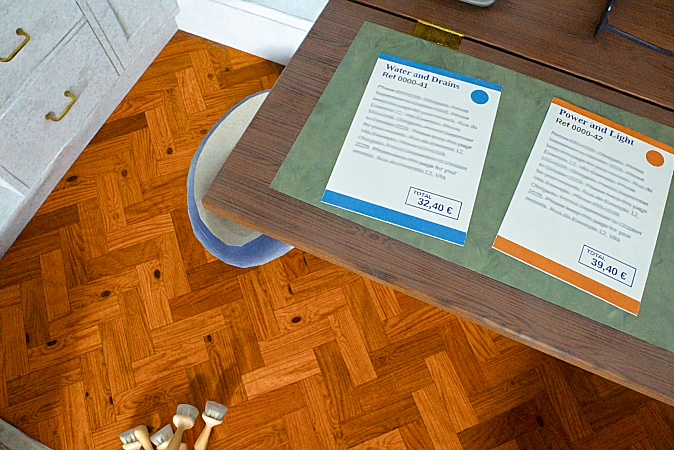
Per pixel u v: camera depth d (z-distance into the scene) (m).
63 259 1.240
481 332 1.175
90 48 1.204
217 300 1.201
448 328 1.179
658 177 0.486
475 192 0.475
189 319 1.180
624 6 0.591
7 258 1.239
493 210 0.468
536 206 0.470
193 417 1.054
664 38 0.569
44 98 1.129
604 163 0.491
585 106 0.523
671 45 0.565
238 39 1.498
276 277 1.228
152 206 1.307
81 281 1.216
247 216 0.463
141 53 1.398
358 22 0.571
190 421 1.037
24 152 1.134
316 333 1.170
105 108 1.399
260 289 1.214
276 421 1.086
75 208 1.301
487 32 0.566
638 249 0.452
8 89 1.025
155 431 1.072
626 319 0.425
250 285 1.218
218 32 1.508
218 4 1.391
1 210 1.173
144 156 1.373
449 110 0.516
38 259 1.239
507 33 0.566
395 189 0.476
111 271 1.228
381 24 0.570
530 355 1.153
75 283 1.213
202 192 1.177
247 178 0.481
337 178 0.480
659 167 0.491
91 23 1.174
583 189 0.478
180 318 1.181
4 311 1.180
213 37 1.542
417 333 1.173
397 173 0.483
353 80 0.533
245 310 1.191
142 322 1.175
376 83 0.530
